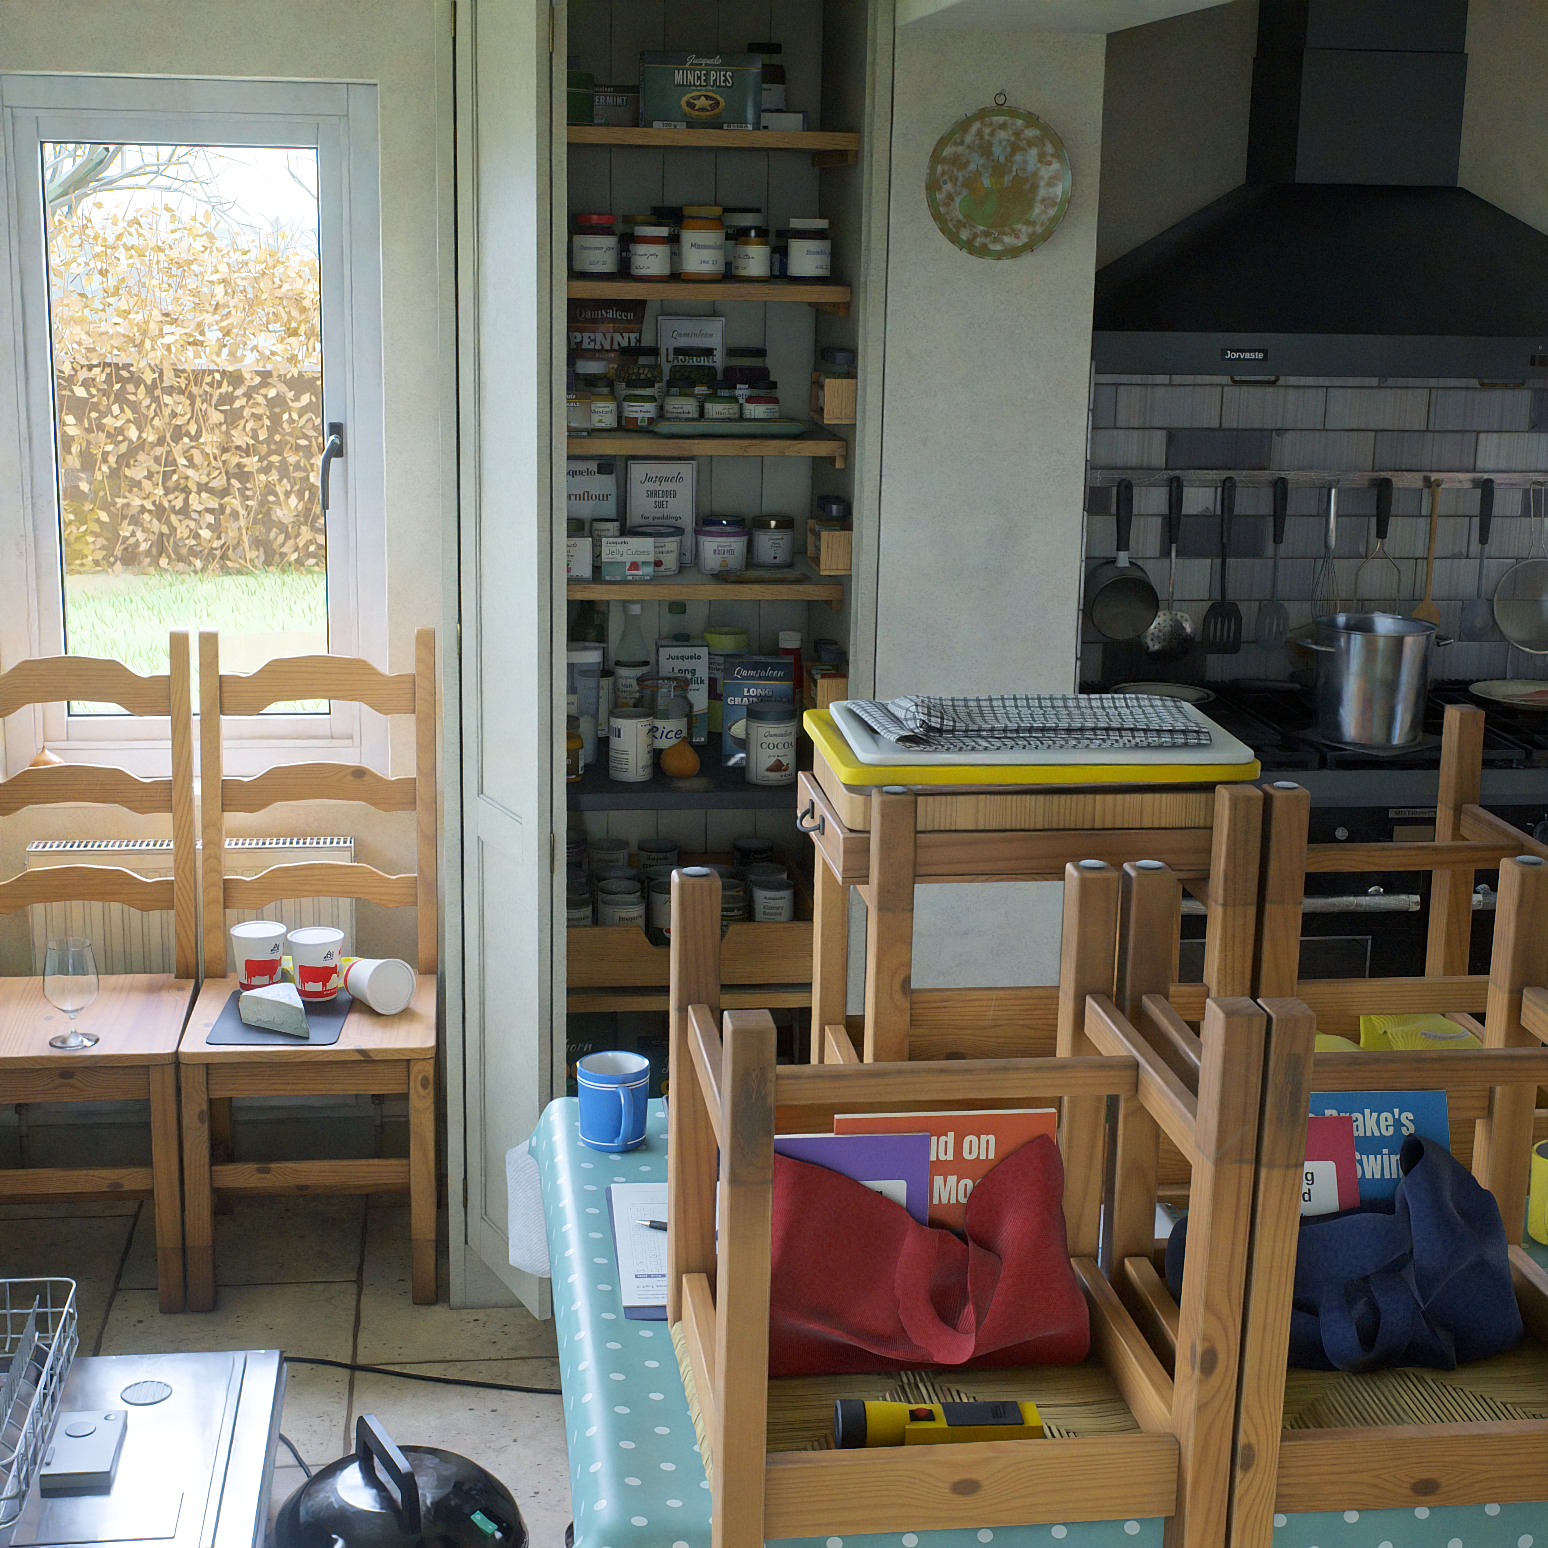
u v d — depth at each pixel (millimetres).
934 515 3804
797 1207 2100
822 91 4189
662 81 3798
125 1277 4106
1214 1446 1897
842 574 3844
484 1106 3865
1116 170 4309
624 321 4188
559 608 3471
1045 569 3848
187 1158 3910
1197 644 4526
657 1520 1938
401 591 4319
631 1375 2185
